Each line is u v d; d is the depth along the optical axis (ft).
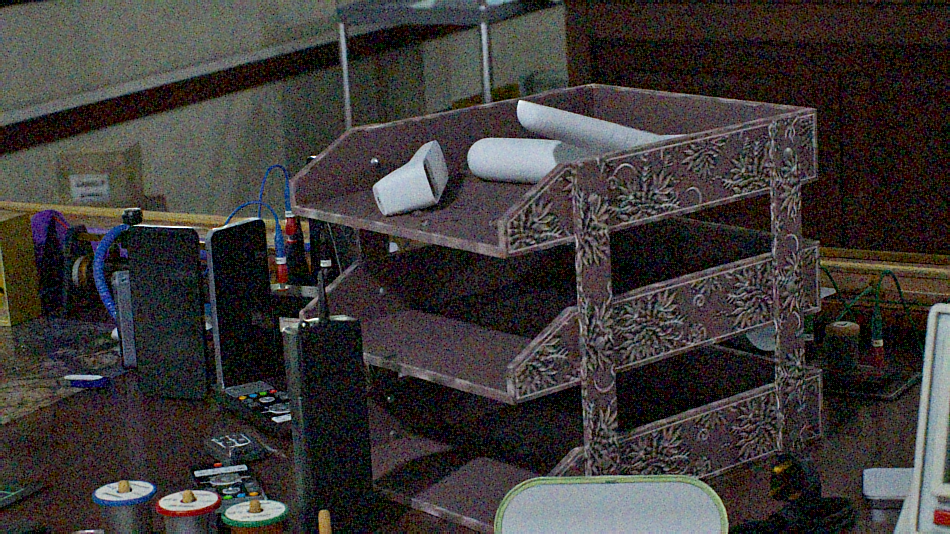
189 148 17.822
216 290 6.933
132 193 14.447
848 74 16.252
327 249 7.081
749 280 5.952
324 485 5.609
